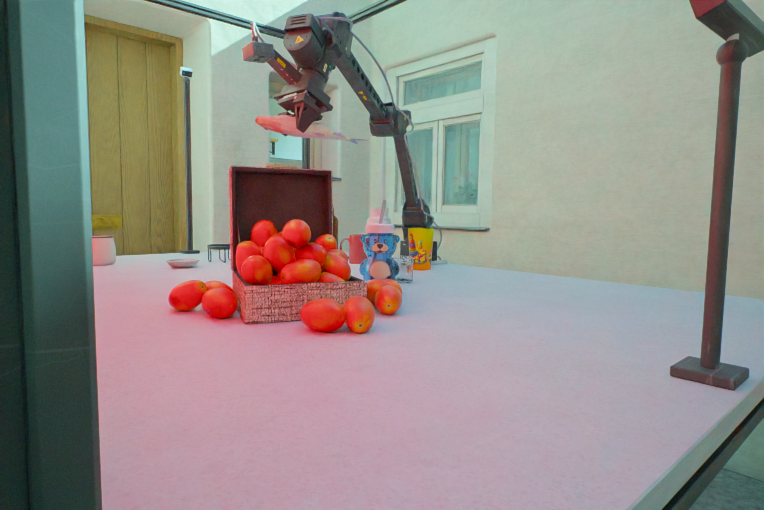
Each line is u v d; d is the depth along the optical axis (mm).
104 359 564
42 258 88
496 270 1498
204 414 416
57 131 88
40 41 85
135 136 2759
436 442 371
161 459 340
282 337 672
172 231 2934
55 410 91
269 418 410
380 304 813
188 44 2741
